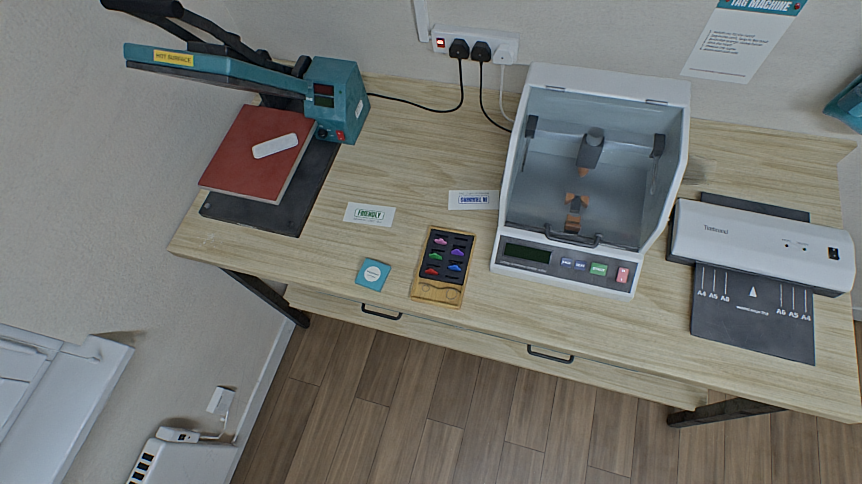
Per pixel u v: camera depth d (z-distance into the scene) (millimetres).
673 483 1637
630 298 999
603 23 993
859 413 892
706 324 960
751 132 1122
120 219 1076
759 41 932
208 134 1294
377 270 1093
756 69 989
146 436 1306
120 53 991
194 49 942
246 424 1799
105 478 1195
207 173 1152
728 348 967
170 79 1130
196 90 1218
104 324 1094
